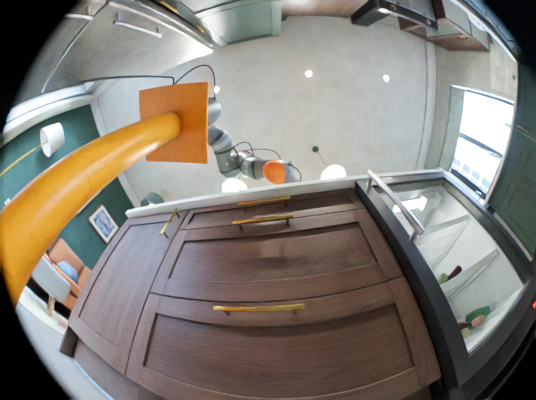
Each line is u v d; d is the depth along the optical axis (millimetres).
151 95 438
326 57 1529
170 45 611
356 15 1004
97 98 1340
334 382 186
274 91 1815
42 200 73
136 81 1425
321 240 495
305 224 550
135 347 222
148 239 591
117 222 2132
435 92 1498
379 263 383
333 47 1435
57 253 715
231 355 254
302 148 2297
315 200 660
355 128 2108
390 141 2198
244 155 1051
